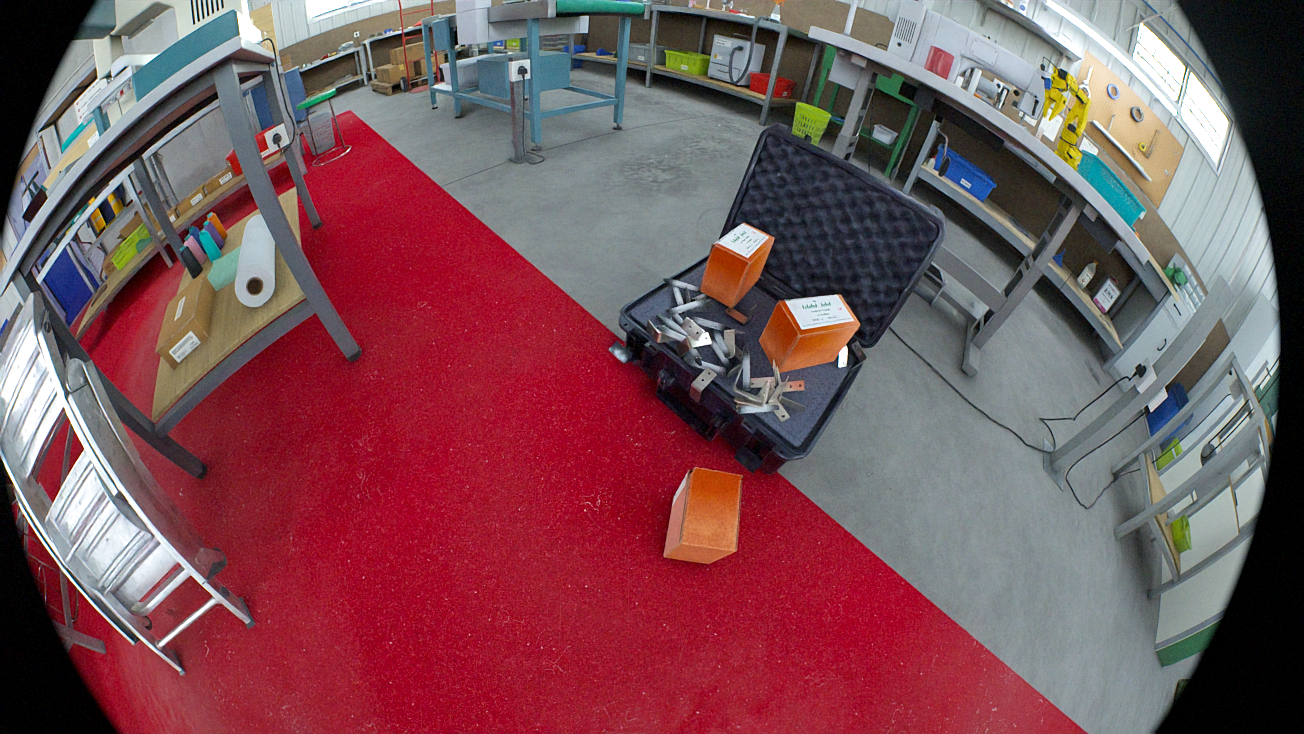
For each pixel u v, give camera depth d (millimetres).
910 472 713
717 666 465
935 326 1069
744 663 468
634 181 1444
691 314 773
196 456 501
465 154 1589
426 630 451
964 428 799
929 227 563
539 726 375
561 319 921
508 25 1350
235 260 676
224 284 609
